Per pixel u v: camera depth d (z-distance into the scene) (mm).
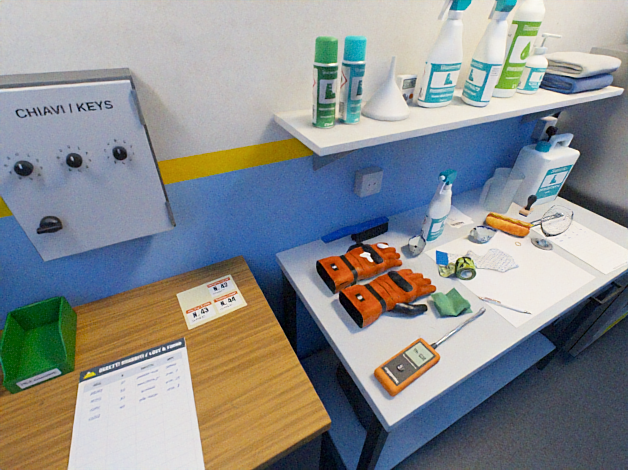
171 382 664
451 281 985
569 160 1256
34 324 752
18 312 719
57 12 524
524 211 1281
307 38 740
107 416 608
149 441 577
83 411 614
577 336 1609
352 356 773
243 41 679
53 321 772
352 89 694
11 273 705
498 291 955
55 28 533
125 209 660
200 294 861
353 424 1269
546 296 945
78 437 579
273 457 573
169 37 614
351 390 1299
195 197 819
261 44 699
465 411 1321
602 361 1751
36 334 745
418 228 1201
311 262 1034
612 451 1403
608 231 1222
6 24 504
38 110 509
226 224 910
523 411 1528
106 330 765
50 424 600
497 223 1185
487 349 799
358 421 1278
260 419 617
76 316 789
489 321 868
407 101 882
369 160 1047
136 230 696
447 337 806
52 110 518
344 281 909
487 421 1487
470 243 1136
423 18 859
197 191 813
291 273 992
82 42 558
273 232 1014
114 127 572
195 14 614
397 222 1229
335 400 1341
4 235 659
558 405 1555
